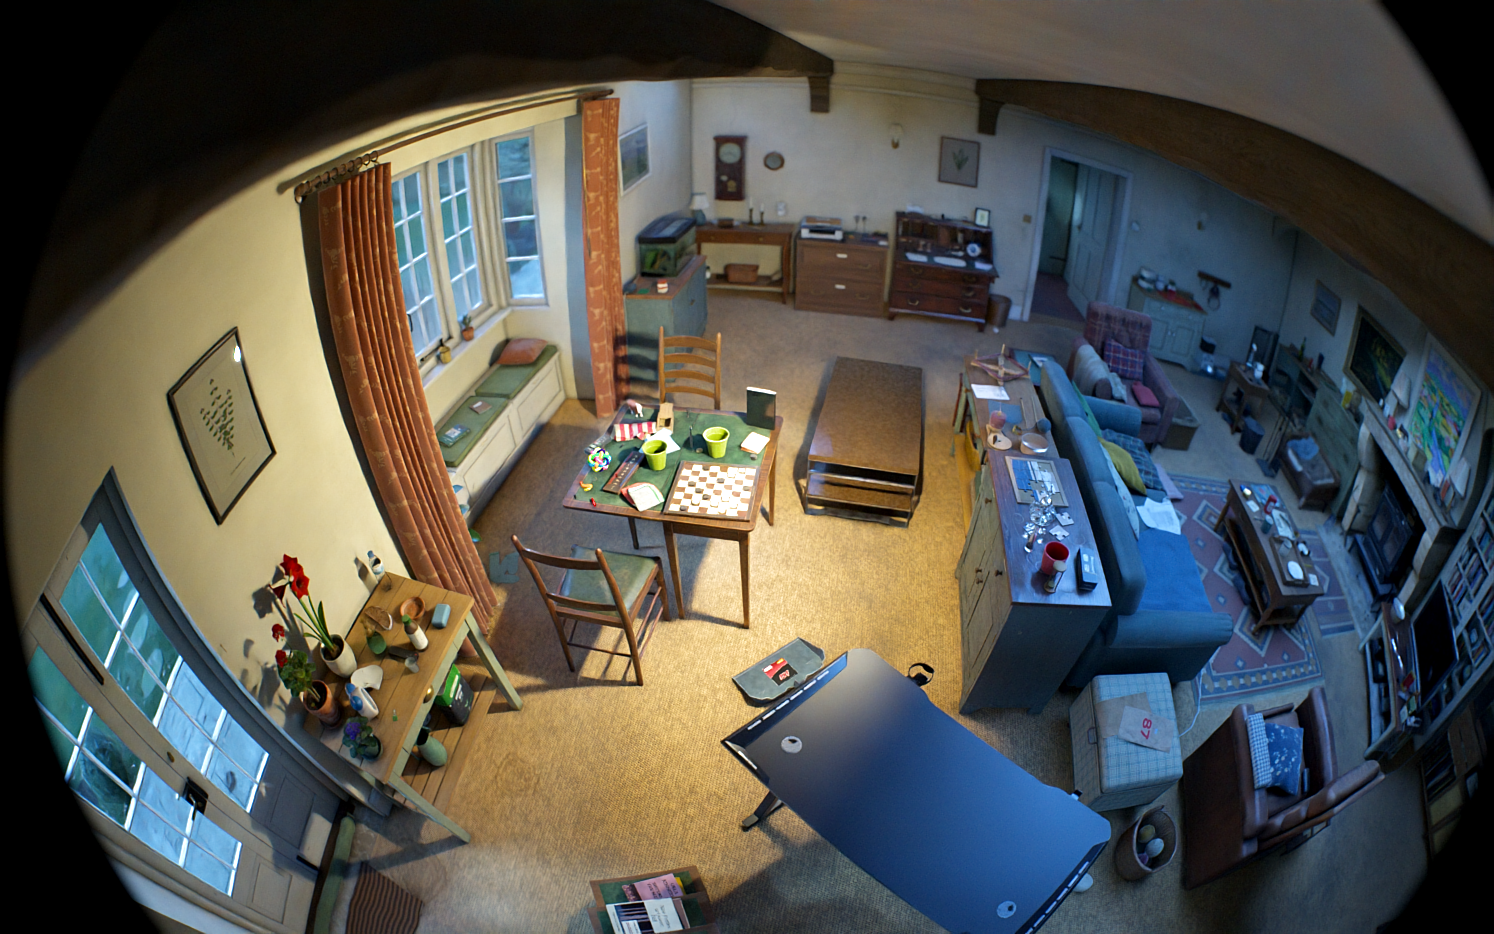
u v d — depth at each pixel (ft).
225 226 2.992
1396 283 1.292
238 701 4.132
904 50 8.065
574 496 8.646
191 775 2.588
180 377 2.875
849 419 12.010
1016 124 15.725
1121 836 6.124
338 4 0.603
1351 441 10.380
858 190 18.395
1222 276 16.740
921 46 6.772
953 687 8.802
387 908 4.662
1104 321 13.968
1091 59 3.637
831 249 18.294
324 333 5.292
